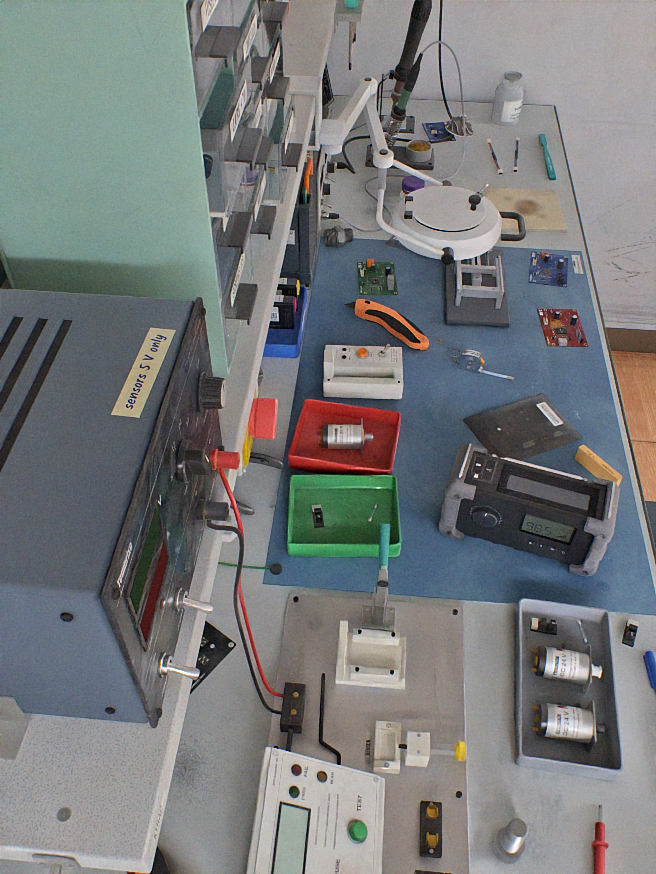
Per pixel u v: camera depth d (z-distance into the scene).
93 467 0.411
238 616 0.720
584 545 1.002
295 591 1.022
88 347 0.474
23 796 0.448
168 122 0.513
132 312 0.496
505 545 1.057
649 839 0.826
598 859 0.803
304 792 0.776
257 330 0.721
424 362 1.315
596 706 0.918
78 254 0.596
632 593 1.022
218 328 0.638
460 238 1.123
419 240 1.103
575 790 0.859
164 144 0.524
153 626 0.442
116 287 0.616
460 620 0.985
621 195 2.159
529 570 1.044
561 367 1.310
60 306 0.499
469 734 0.899
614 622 0.996
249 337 0.715
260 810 0.749
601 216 2.210
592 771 0.852
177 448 0.468
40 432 0.427
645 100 1.966
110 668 0.413
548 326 1.378
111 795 0.449
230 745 0.889
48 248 0.594
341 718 0.900
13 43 0.484
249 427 0.727
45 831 0.436
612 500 0.973
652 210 2.183
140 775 0.456
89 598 0.362
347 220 1.602
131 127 0.517
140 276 0.606
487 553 1.062
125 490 0.401
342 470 1.135
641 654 0.967
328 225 1.589
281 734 0.887
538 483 1.010
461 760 0.849
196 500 0.530
